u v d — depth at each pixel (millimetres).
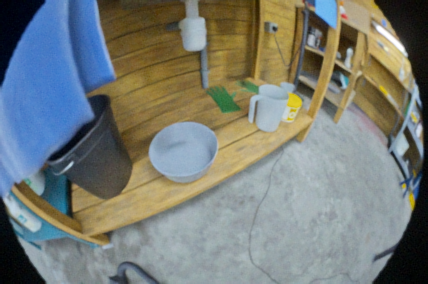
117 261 343
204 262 385
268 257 376
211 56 715
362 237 267
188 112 645
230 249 417
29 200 86
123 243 408
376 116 850
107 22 338
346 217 394
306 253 348
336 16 214
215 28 604
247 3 543
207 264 380
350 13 455
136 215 342
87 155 234
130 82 586
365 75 761
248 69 899
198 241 443
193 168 448
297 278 279
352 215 387
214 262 385
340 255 271
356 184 496
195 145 510
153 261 375
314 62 1253
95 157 258
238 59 808
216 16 553
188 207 538
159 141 466
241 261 380
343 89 1017
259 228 464
